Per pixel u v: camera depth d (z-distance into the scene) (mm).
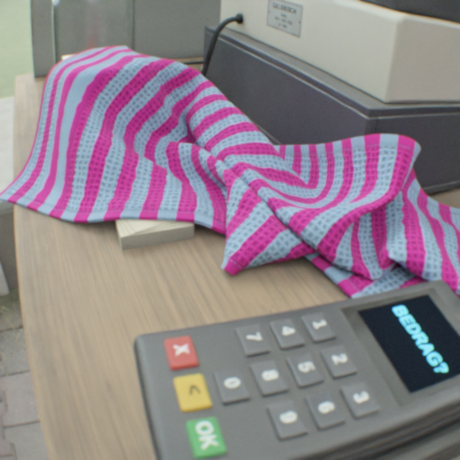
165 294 297
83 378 237
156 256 328
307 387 175
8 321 1461
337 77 381
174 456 147
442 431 189
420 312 209
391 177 316
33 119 540
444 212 389
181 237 343
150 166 387
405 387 173
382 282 305
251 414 164
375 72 334
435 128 365
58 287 295
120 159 374
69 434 206
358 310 210
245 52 486
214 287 304
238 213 333
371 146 332
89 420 215
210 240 347
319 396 169
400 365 182
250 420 161
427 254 289
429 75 334
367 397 167
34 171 404
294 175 392
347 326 203
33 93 629
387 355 187
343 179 362
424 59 322
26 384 1257
